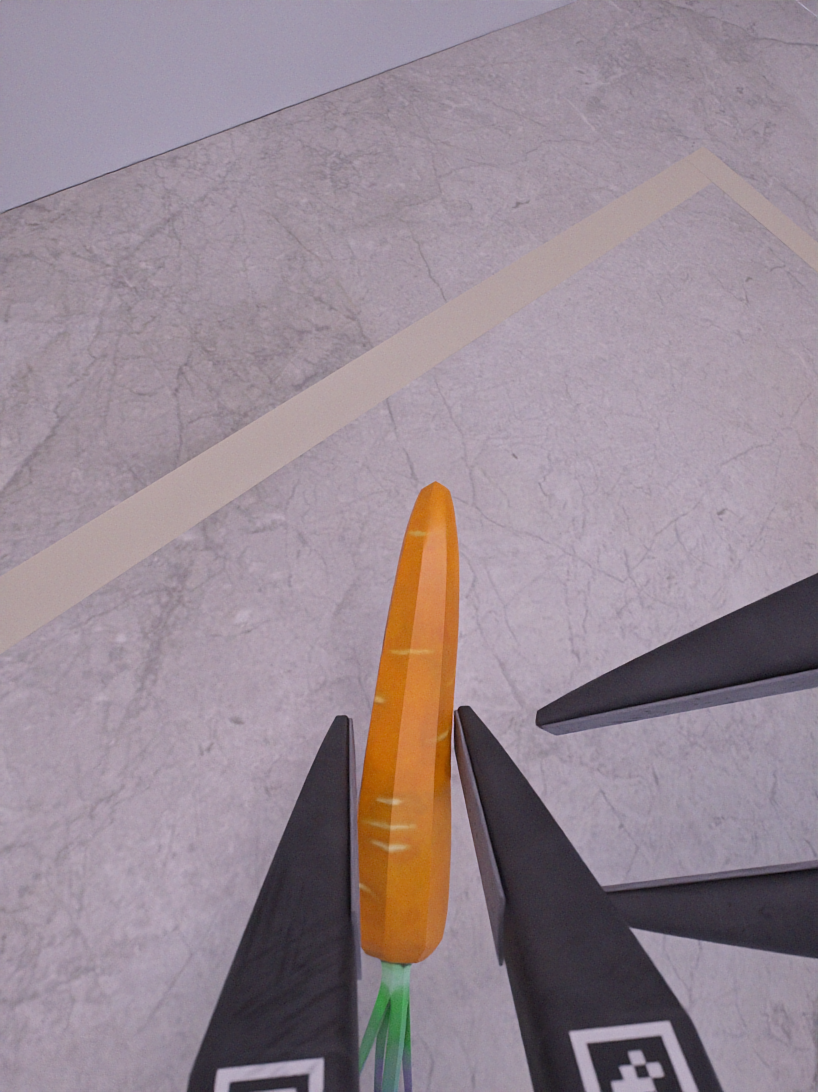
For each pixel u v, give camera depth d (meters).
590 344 0.405
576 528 0.350
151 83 0.354
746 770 0.316
